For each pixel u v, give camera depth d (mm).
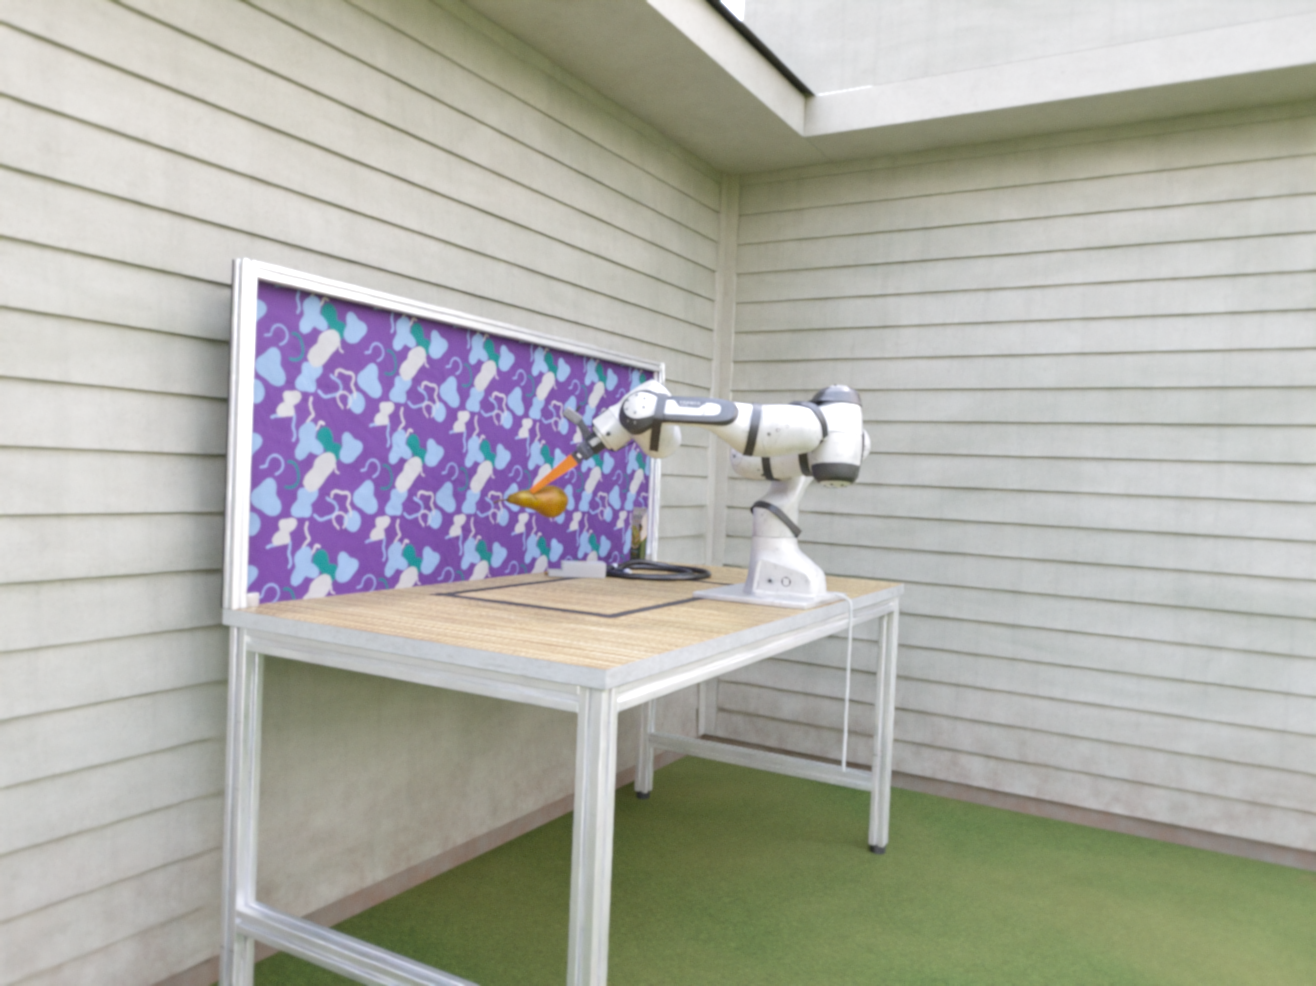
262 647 1815
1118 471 3125
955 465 3384
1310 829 2864
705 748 3128
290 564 1989
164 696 1875
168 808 1894
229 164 1930
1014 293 3288
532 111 2763
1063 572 3208
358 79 2209
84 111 1683
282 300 1941
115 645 1786
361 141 2222
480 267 2600
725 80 2907
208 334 1908
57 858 1711
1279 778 2905
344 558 2115
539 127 2788
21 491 1627
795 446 1979
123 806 1806
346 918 2307
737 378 3803
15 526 1627
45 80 1629
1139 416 3090
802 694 3671
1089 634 3171
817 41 3332
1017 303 3280
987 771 3327
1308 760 2865
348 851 2299
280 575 1969
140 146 1782
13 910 1646
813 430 1966
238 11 1940
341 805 2274
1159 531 3059
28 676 1653
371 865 2358
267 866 2093
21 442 1620
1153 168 3070
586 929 1460
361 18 2211
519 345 2615
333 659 1723
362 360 2132
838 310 3598
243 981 1883
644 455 3228
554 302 2886
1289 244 2894
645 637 1729
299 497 2001
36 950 1684
